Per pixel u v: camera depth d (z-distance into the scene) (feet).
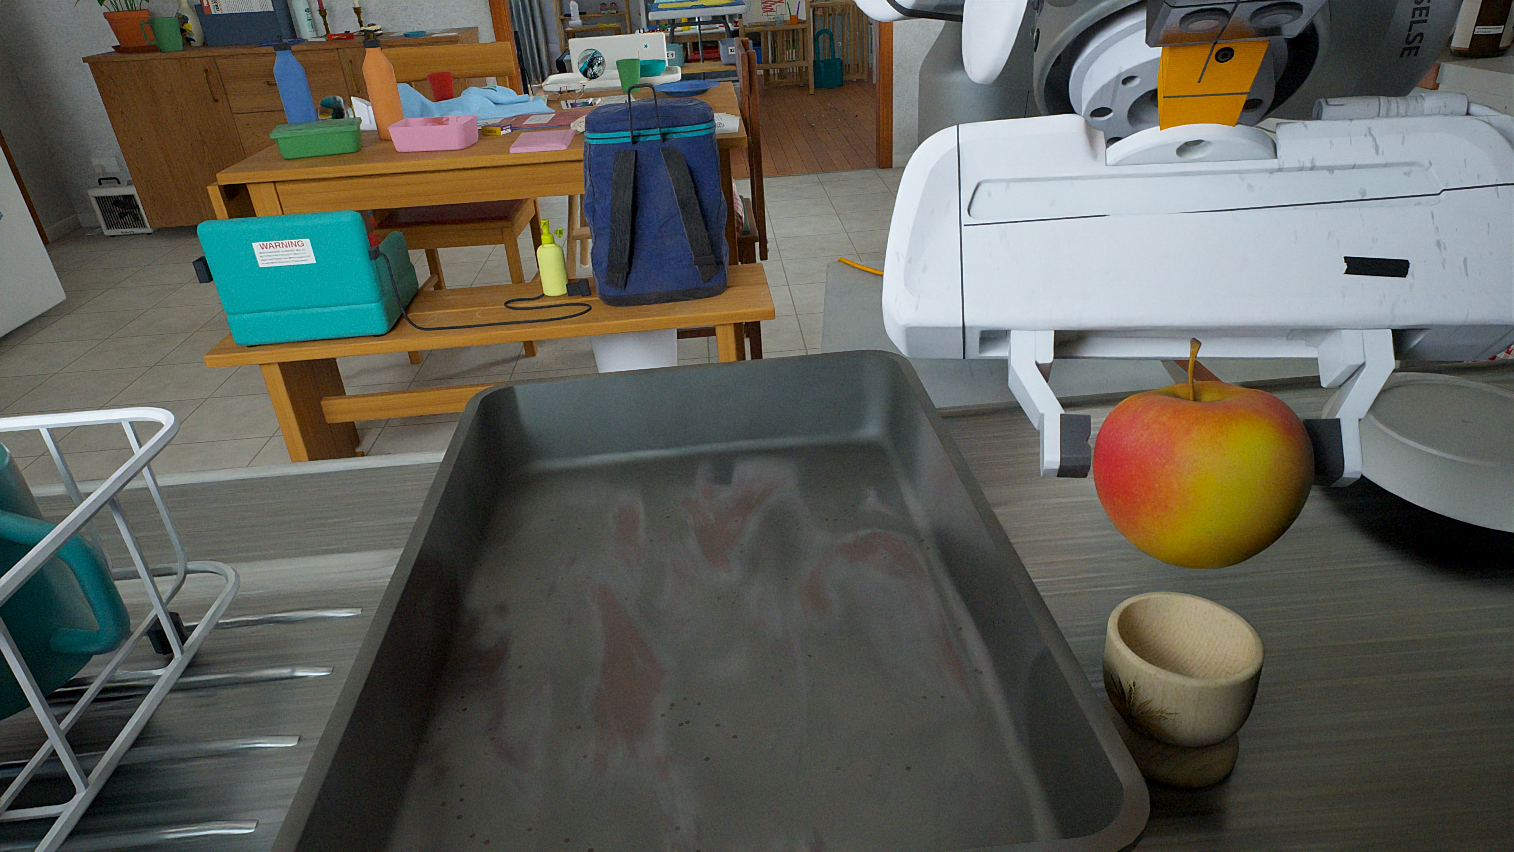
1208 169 1.059
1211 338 1.097
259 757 1.282
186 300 12.501
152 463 8.494
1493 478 1.477
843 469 1.804
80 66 15.222
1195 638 1.184
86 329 11.723
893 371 1.819
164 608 1.302
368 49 7.772
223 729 1.333
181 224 15.011
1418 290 0.973
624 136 6.435
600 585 1.529
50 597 1.294
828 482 1.765
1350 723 1.197
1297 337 1.051
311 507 1.817
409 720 1.215
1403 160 1.020
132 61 13.937
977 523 1.334
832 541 1.597
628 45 11.217
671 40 19.830
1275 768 1.143
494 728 1.267
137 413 1.409
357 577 1.633
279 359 6.683
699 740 1.225
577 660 1.375
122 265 14.110
